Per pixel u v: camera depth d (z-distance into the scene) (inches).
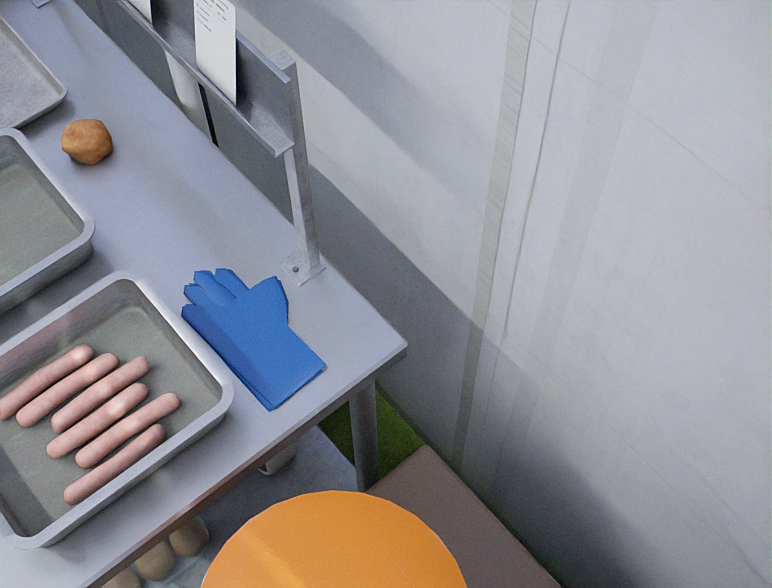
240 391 50.15
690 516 52.92
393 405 86.52
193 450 48.54
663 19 32.59
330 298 52.90
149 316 52.19
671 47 33.09
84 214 52.77
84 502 44.56
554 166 43.01
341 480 75.69
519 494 73.58
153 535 46.52
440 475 60.14
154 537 46.69
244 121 43.39
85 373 49.44
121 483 45.01
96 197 56.51
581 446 59.29
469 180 50.18
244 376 50.29
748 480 45.80
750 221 34.96
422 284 64.05
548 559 77.43
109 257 54.39
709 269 38.71
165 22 47.18
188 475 47.87
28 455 48.42
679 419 47.65
